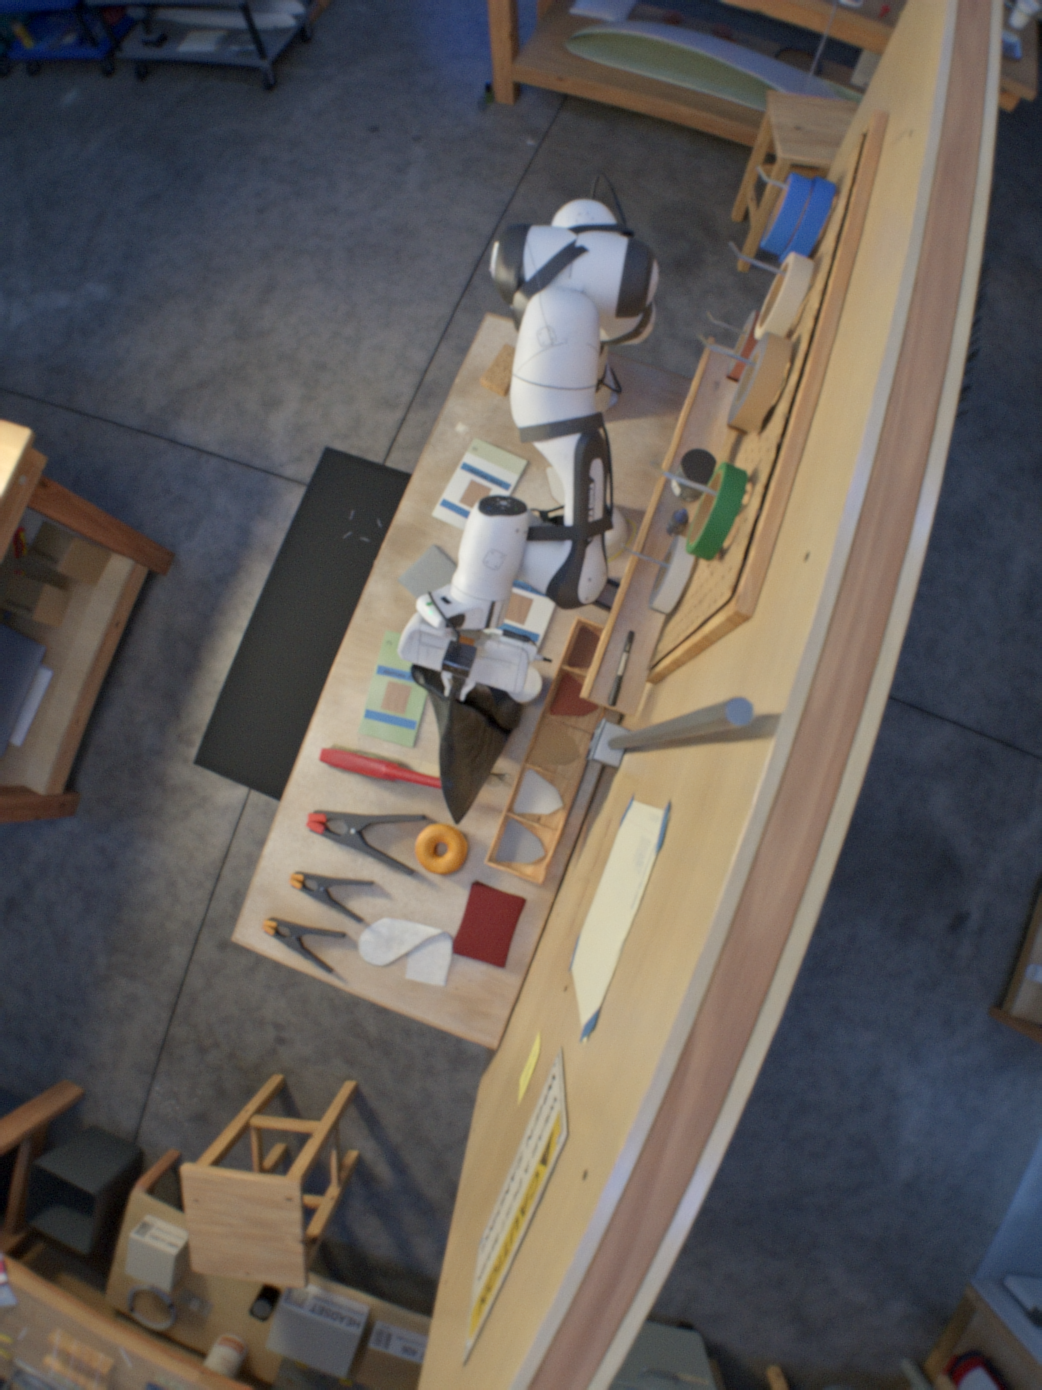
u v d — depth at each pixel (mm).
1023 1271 1967
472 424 1488
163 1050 2115
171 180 2547
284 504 2346
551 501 1464
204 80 2630
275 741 2233
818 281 653
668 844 567
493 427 1487
